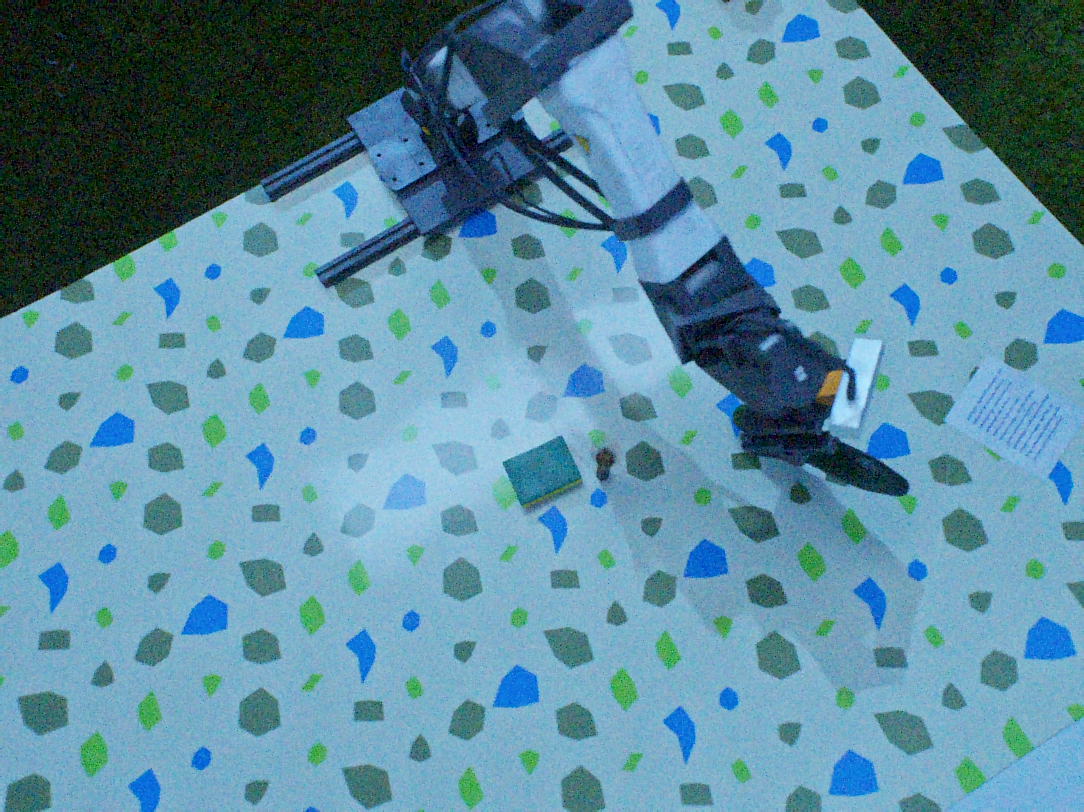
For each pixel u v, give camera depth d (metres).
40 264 1.765
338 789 0.789
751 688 0.800
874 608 0.816
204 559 0.854
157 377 0.911
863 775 0.776
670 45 1.006
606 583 0.831
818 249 0.925
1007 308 0.898
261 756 0.799
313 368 0.908
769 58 0.996
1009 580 0.820
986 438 0.859
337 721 0.805
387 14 1.913
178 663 0.826
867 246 0.924
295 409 0.895
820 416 0.683
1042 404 0.867
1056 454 0.852
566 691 0.805
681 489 0.855
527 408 0.886
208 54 1.901
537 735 0.795
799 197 0.944
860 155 0.956
